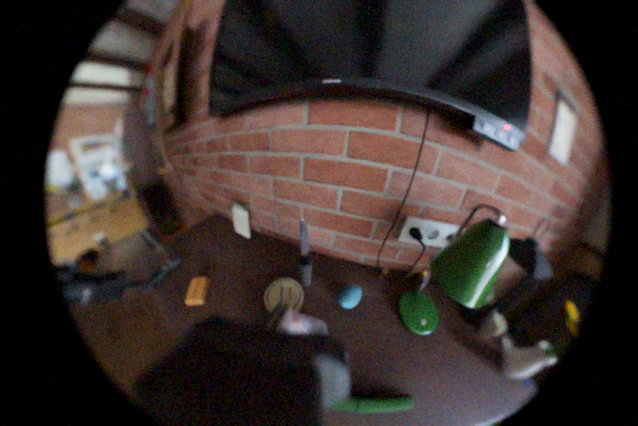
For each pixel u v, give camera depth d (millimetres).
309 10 104
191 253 296
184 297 166
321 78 174
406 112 213
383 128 243
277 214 431
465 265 122
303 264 272
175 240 313
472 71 86
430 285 304
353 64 150
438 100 136
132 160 497
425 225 277
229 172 430
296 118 284
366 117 243
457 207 253
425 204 280
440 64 105
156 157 789
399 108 216
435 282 307
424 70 121
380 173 284
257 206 447
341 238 393
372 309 253
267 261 369
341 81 169
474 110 116
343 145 282
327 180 328
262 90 205
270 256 392
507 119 89
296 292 269
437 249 314
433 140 217
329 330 202
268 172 372
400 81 143
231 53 170
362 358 144
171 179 781
